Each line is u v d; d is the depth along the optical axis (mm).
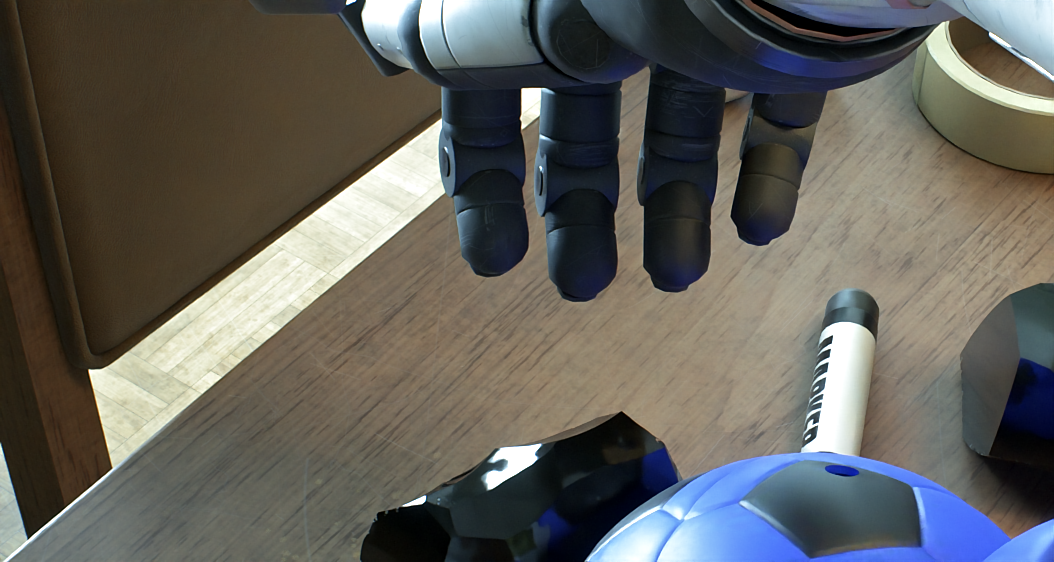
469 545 732
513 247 731
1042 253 981
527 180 979
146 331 981
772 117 730
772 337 931
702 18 540
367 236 2060
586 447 738
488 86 639
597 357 913
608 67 597
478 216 729
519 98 734
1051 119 998
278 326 1973
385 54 684
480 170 732
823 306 946
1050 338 862
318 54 1005
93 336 957
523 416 888
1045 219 996
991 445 866
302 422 873
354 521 843
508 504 735
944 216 991
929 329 943
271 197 1012
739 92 1020
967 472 892
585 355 913
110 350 969
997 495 886
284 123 1000
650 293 941
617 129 750
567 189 746
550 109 743
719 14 532
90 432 983
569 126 741
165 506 838
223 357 1941
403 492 855
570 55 596
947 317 949
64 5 882
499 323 920
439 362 902
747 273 954
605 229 746
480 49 619
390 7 667
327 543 835
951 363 931
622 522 700
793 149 732
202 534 831
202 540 829
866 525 665
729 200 984
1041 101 1001
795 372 919
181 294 989
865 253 970
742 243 966
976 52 1070
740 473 690
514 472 739
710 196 749
